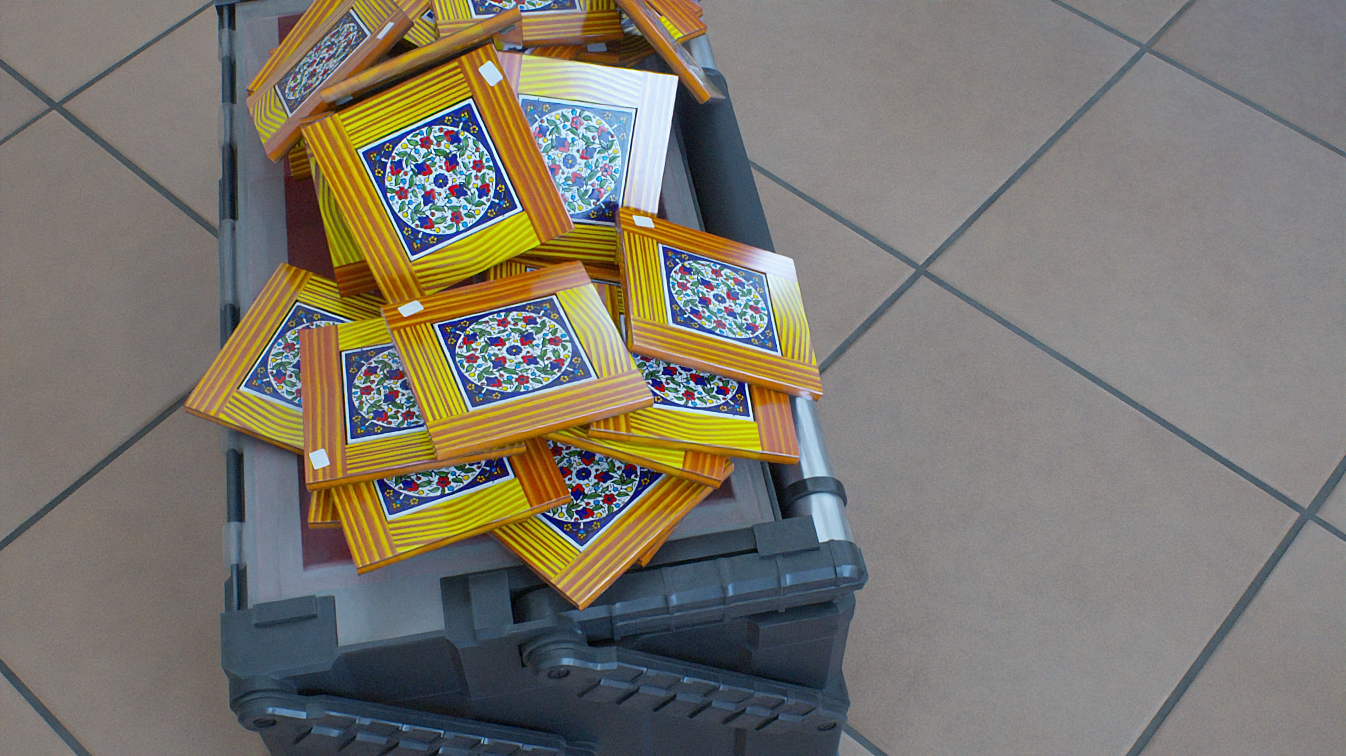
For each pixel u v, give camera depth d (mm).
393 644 732
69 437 1095
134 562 1035
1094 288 1161
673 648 789
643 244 814
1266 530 1037
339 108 794
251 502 783
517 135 801
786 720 832
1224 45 1317
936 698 970
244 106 960
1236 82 1290
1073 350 1128
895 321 1146
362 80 759
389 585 754
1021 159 1240
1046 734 955
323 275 940
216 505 1061
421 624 742
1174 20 1339
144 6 1366
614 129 827
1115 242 1188
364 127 784
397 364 789
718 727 882
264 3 1007
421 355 753
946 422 1093
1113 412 1095
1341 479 1061
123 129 1275
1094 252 1182
